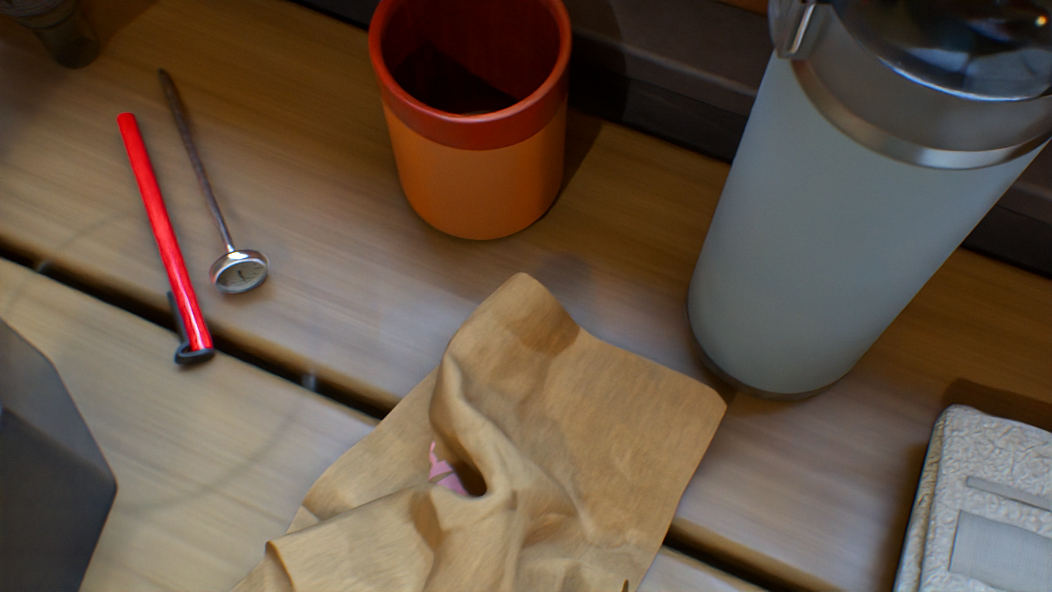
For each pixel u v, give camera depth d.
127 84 0.515
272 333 0.461
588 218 0.485
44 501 0.374
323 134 0.504
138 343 0.459
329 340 0.460
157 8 0.534
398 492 0.406
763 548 0.422
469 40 0.458
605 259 0.476
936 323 0.462
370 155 0.499
